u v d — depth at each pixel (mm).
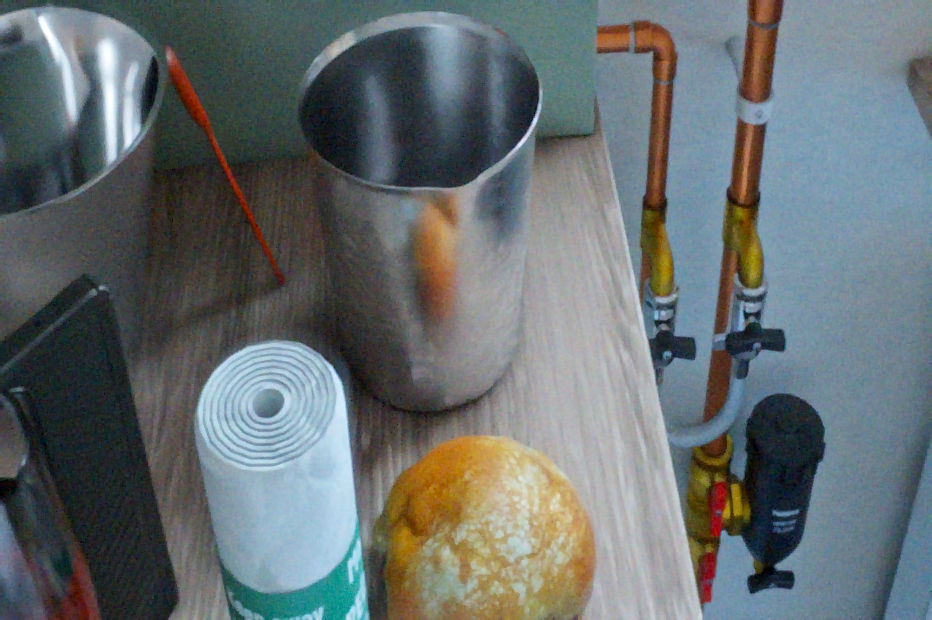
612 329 708
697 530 1066
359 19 759
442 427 667
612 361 692
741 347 877
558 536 557
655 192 880
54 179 716
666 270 870
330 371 449
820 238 995
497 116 678
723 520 1059
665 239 881
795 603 1246
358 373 679
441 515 561
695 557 1083
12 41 685
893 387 1092
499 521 548
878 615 1268
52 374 484
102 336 500
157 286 741
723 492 1009
